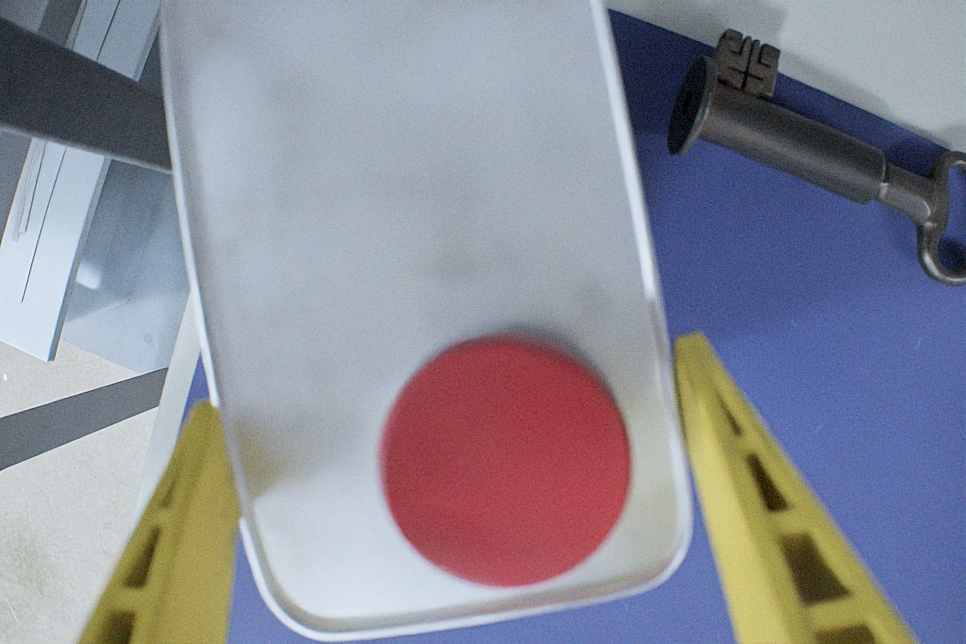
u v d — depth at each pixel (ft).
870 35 1.019
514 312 0.391
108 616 0.281
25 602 3.955
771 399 1.021
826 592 0.276
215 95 0.388
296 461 0.393
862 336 1.019
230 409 0.392
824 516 0.285
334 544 0.394
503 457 0.330
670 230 1.015
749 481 0.306
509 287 0.391
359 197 0.390
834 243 1.015
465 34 0.388
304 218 0.390
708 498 0.352
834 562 0.267
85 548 3.946
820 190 1.014
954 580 1.029
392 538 0.394
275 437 0.393
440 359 0.331
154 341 2.349
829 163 0.934
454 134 0.389
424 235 0.390
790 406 1.021
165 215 2.339
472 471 0.330
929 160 1.013
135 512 1.035
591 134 0.389
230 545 0.367
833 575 0.269
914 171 1.013
